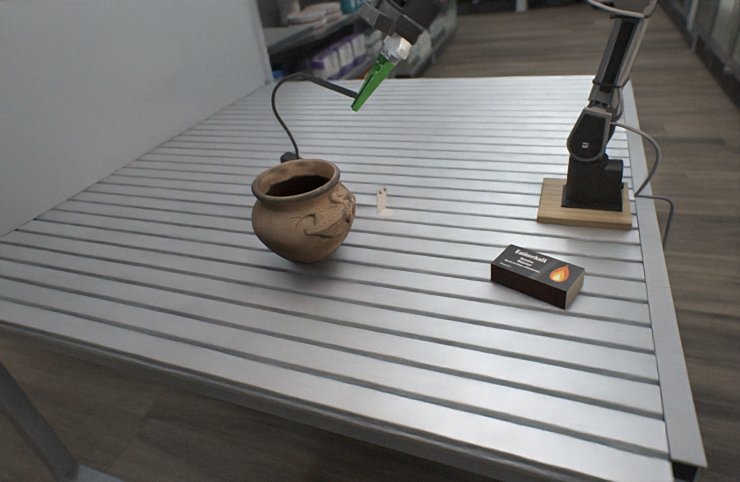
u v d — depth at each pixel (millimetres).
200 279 853
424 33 4843
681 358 587
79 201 1226
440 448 542
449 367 616
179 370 686
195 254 927
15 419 1122
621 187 849
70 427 1648
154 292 838
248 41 1847
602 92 761
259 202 797
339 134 1375
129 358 723
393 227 918
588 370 593
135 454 1523
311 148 1312
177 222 1048
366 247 879
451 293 737
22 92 1111
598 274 733
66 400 1754
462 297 732
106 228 1075
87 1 1235
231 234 974
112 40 1310
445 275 783
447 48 5656
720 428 1358
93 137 1283
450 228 889
